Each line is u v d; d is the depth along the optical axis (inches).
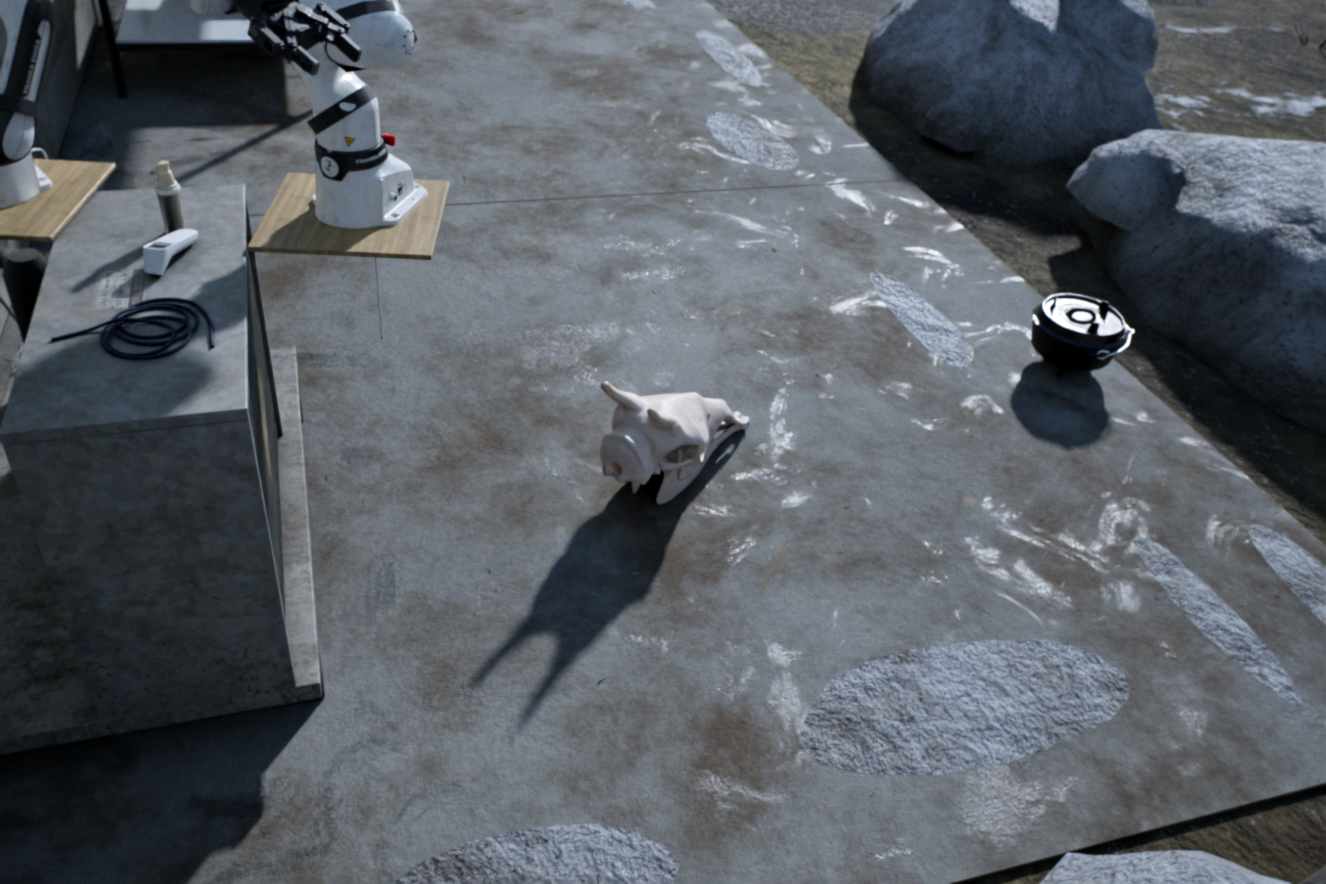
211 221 76.13
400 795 73.14
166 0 179.74
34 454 56.88
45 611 76.50
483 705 79.75
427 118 170.90
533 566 91.90
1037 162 174.69
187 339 63.59
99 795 71.30
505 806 73.13
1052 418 116.68
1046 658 88.07
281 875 67.88
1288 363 120.27
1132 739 82.17
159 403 58.76
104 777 72.40
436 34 205.15
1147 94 173.82
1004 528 101.09
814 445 109.17
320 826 70.81
